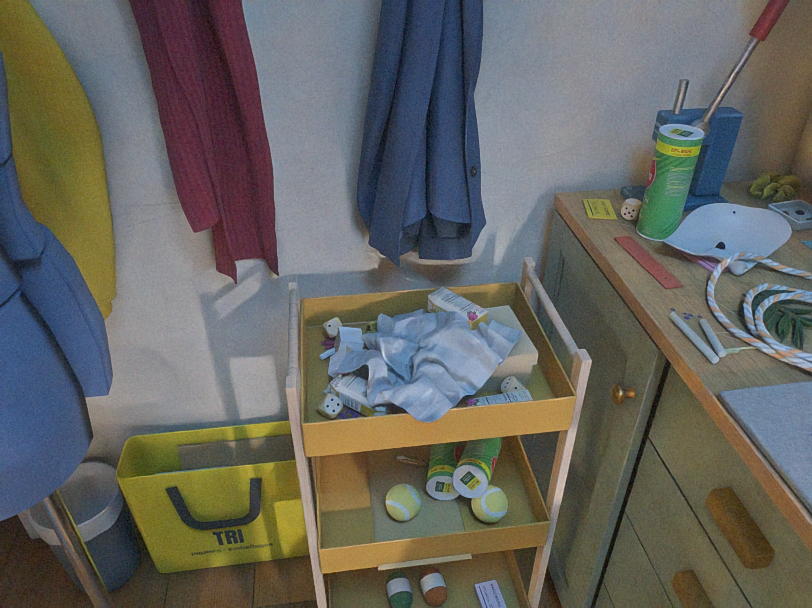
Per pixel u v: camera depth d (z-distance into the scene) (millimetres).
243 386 1439
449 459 1217
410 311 1198
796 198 1195
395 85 1057
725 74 1173
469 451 1198
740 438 705
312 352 1124
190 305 1297
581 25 1086
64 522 932
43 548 1594
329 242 1259
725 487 768
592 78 1142
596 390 1112
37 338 681
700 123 1058
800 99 1223
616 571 1125
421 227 1215
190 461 1474
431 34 918
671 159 981
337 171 1176
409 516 1152
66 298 775
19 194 710
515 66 1110
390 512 1159
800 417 706
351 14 1026
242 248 1236
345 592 1386
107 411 1426
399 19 902
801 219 1115
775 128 1251
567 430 997
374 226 1131
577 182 1259
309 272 1292
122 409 1428
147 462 1471
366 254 1286
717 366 796
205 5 934
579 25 1086
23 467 680
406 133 985
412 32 921
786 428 692
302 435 909
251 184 1124
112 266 1147
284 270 1281
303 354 1032
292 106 1097
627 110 1186
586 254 1094
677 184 1000
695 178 1155
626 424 990
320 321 1182
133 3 910
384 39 930
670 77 1161
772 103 1219
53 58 933
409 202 1040
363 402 969
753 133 1251
